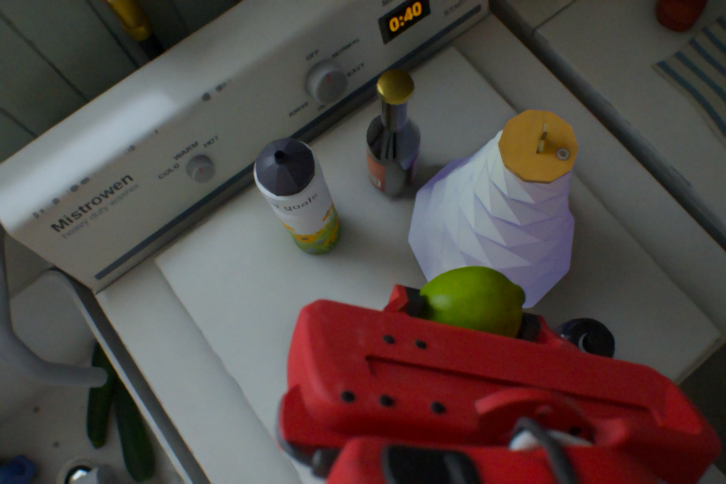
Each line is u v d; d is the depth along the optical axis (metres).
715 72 0.778
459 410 0.223
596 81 0.782
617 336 0.663
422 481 0.167
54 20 0.631
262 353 0.675
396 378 0.235
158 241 0.734
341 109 0.772
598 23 0.808
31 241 0.619
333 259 0.703
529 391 0.226
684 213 0.725
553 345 0.317
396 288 0.318
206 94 0.633
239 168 0.732
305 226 0.598
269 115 0.703
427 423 0.215
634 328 0.665
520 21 0.824
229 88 0.642
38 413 1.051
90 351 1.067
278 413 0.217
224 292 0.697
